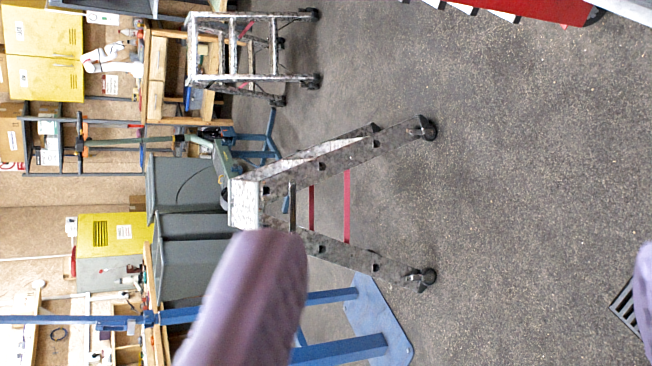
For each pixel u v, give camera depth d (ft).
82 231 14.881
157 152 18.071
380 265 6.346
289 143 11.626
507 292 5.454
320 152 7.363
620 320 4.277
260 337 0.231
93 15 12.594
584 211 4.590
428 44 6.742
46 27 13.525
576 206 4.666
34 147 16.155
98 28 14.905
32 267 15.224
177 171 13.578
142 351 12.493
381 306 7.826
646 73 4.068
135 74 14.529
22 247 15.783
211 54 14.743
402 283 6.503
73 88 14.729
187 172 13.692
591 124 4.522
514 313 5.364
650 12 1.713
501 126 5.529
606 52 4.387
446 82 6.397
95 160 17.339
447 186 6.384
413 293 7.077
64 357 12.992
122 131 17.093
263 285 0.246
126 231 15.350
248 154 11.886
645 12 1.729
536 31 5.085
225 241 12.206
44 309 13.469
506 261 5.467
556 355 4.875
